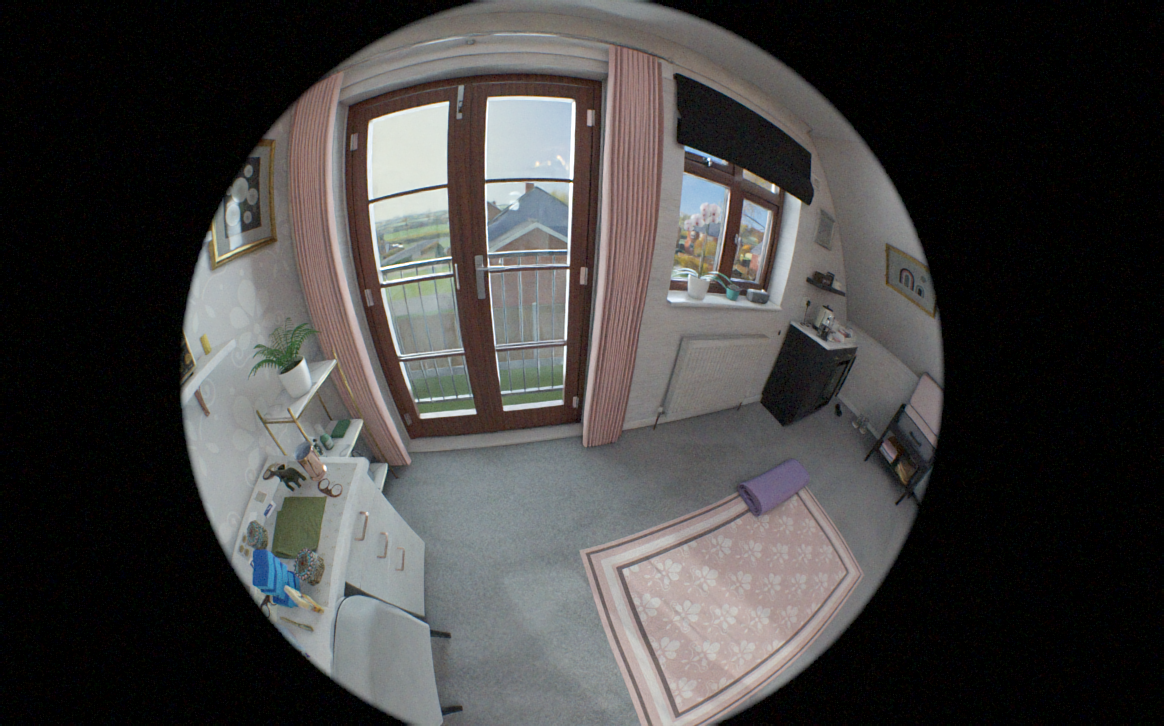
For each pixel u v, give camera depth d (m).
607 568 1.093
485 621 0.842
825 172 0.957
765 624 0.671
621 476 1.571
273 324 0.705
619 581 1.031
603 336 1.308
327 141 0.503
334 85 0.337
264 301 0.629
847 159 0.653
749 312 1.569
